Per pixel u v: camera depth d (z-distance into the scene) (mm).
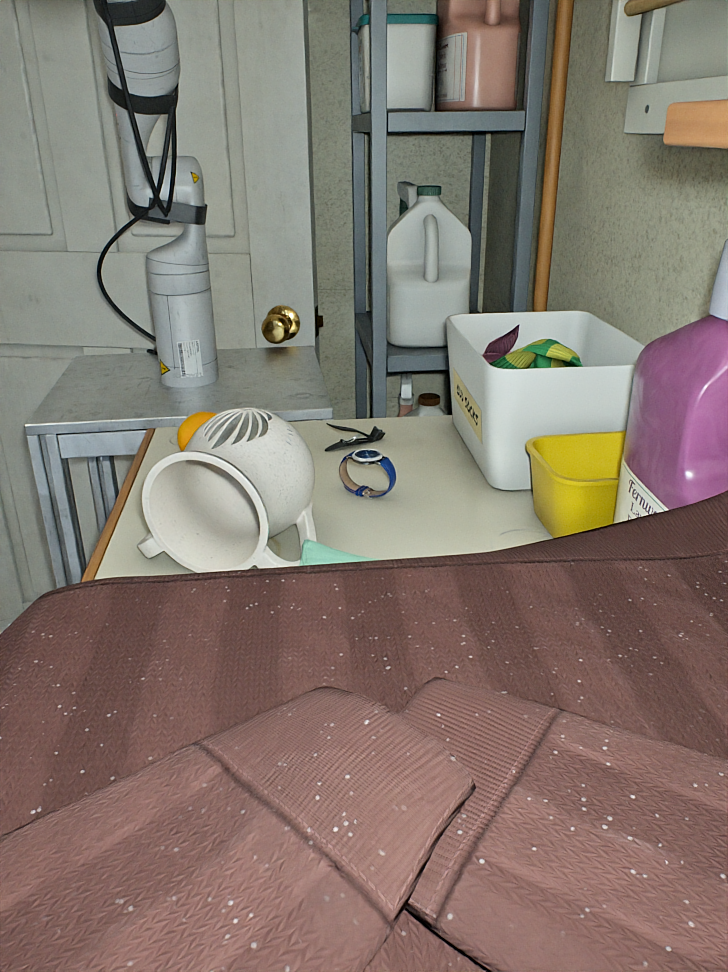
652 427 583
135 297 1504
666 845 269
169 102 1006
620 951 234
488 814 281
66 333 1558
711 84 745
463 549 744
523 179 1268
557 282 1256
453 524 791
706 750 332
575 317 1032
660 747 313
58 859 266
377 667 385
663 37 860
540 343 910
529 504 830
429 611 427
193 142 1374
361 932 237
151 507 689
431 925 253
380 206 1264
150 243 1467
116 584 446
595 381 802
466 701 332
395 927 260
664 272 899
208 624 418
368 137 1588
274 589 441
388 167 1615
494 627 414
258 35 1285
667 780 295
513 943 240
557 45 1048
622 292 1014
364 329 1551
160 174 1025
